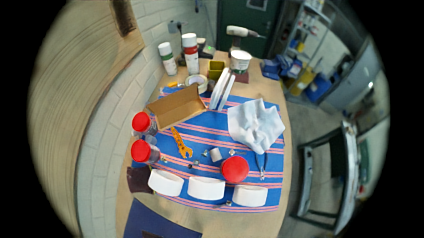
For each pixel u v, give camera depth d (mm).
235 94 491
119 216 186
